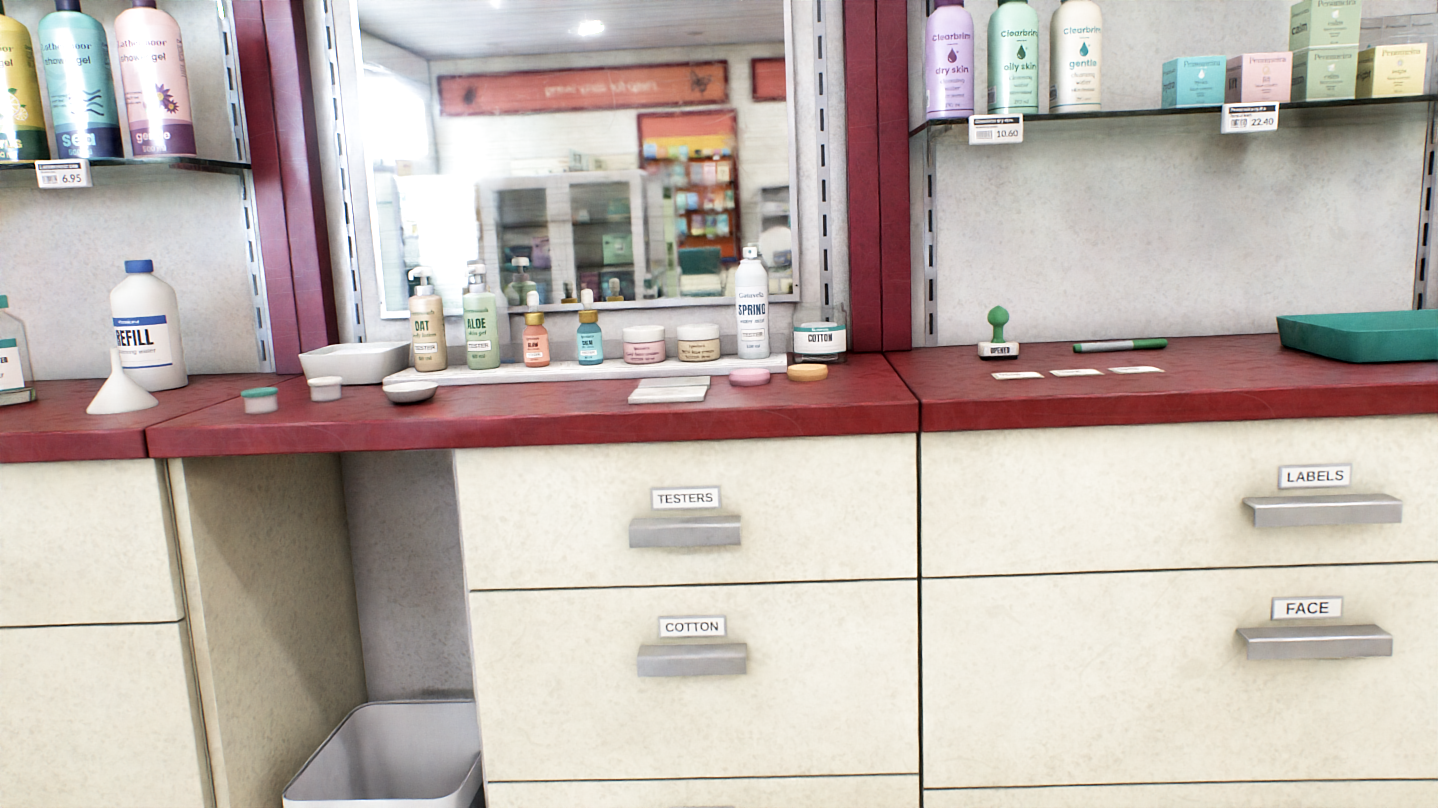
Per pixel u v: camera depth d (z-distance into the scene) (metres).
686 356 1.348
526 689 1.164
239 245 1.503
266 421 1.120
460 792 1.256
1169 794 1.157
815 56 1.425
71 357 1.542
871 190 1.418
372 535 1.588
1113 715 1.143
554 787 1.185
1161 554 1.109
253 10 1.407
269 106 1.429
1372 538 1.097
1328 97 1.231
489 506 1.128
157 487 1.140
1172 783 1.158
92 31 1.280
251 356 1.531
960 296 1.476
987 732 1.152
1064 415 1.071
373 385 1.354
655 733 1.168
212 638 1.201
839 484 1.109
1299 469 1.085
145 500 1.142
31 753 1.202
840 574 1.126
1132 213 1.447
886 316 1.447
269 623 1.335
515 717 1.171
